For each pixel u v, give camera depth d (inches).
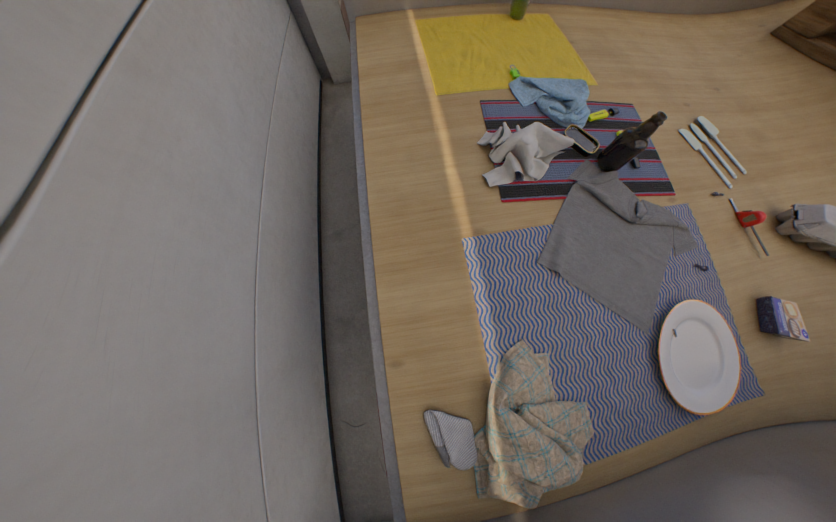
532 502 13.92
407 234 20.67
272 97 33.16
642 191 21.25
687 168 22.17
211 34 20.57
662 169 22.00
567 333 17.75
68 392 8.61
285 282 31.05
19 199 8.45
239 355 20.68
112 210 11.63
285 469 22.71
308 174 43.89
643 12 32.08
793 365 15.83
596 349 17.32
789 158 22.51
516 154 21.59
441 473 15.24
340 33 46.72
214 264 19.68
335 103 56.63
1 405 7.38
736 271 18.57
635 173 21.88
